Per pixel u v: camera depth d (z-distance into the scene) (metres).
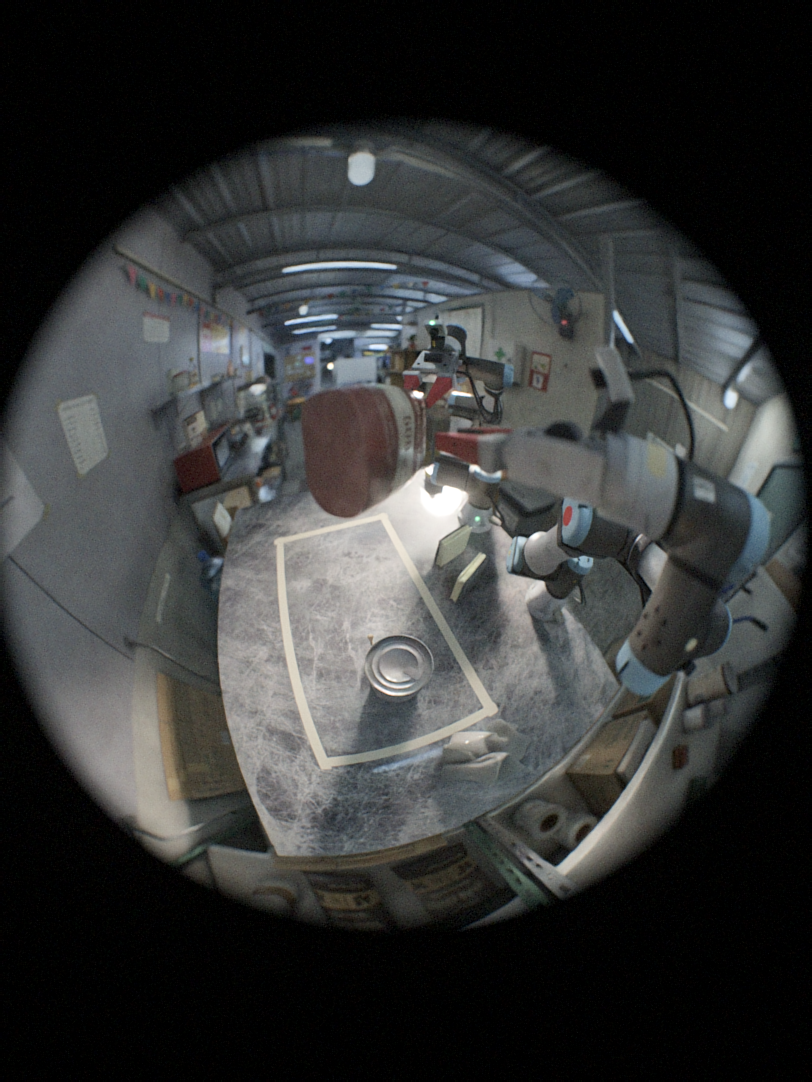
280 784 0.153
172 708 0.289
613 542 0.200
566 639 0.435
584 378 0.842
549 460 0.117
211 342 1.005
